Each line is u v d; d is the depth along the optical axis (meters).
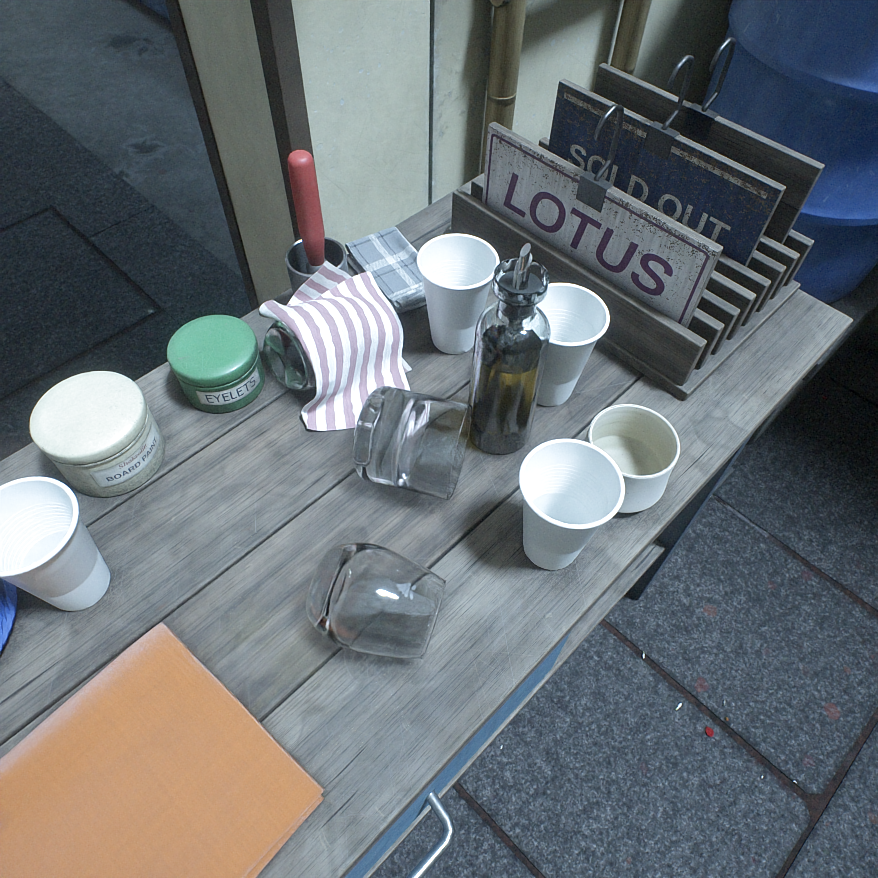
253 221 1.073
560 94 0.783
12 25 2.824
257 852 0.473
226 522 0.629
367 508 0.640
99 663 0.554
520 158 0.716
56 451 0.583
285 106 0.814
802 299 0.814
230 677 0.549
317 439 0.684
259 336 0.763
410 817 0.582
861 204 1.208
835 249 1.290
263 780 0.499
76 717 0.514
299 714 0.534
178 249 2.043
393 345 0.723
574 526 0.508
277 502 0.642
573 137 0.805
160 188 2.215
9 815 0.483
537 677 0.649
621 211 0.661
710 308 0.708
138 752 0.511
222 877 0.464
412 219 0.886
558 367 0.650
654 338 0.703
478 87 1.043
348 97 0.877
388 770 0.513
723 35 1.523
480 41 0.987
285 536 0.622
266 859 0.475
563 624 0.580
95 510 0.634
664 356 0.707
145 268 1.992
